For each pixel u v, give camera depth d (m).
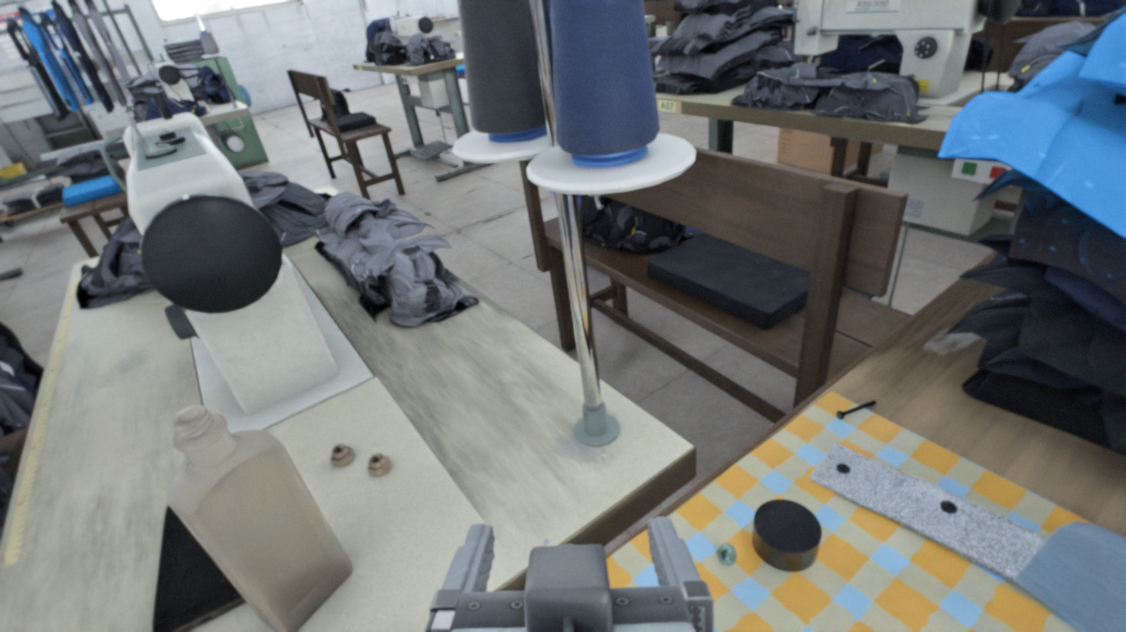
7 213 4.143
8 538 0.494
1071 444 0.426
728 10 1.573
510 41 0.349
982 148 0.339
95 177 3.158
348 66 8.295
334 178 4.250
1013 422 0.452
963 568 0.355
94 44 3.992
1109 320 0.351
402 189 3.635
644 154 0.319
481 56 0.356
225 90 3.114
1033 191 0.368
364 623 0.382
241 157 4.949
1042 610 0.327
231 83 4.697
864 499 0.405
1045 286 0.415
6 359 1.557
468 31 0.353
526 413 0.546
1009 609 0.330
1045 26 1.659
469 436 0.529
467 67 0.369
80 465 0.570
